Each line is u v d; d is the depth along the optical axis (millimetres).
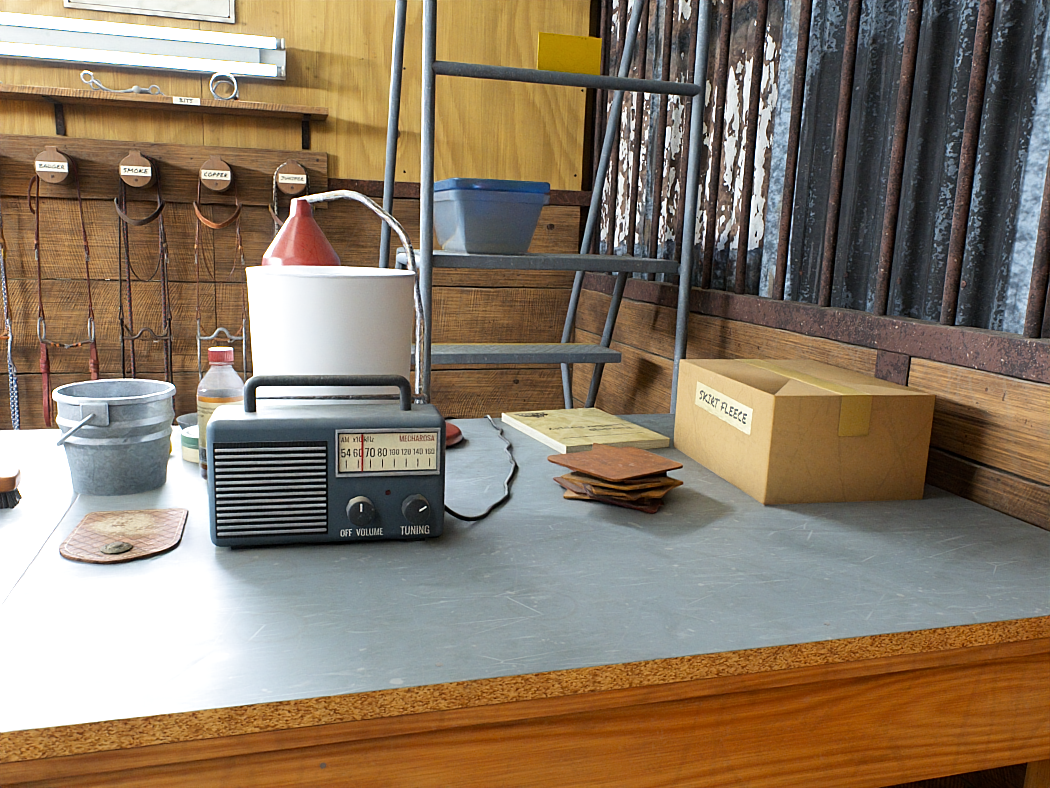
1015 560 1037
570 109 2861
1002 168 1355
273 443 957
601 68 2789
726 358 2017
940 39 1464
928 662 852
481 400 2978
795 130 1774
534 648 773
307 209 1482
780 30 1932
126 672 707
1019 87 1324
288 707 676
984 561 1030
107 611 816
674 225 2448
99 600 839
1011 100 1336
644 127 2615
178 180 2557
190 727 657
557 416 1687
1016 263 1320
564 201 2913
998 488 1266
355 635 786
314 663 733
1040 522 1198
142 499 1147
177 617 809
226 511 960
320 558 965
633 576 946
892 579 964
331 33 2614
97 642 756
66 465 1291
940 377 1372
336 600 858
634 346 2530
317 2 2587
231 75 2518
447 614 836
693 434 1456
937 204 1467
